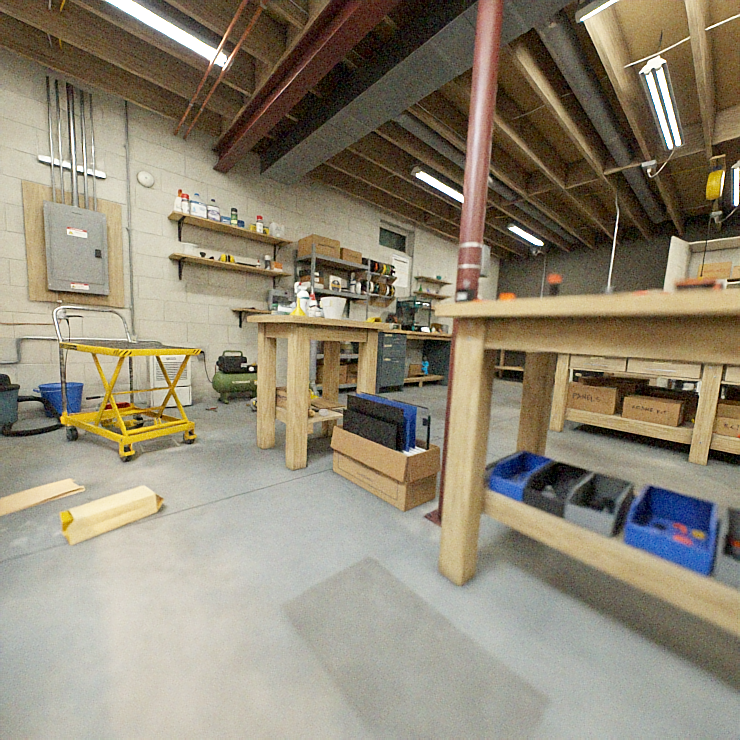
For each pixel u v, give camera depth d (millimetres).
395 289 5317
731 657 837
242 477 1713
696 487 1892
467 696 712
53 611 867
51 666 729
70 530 1133
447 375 5589
